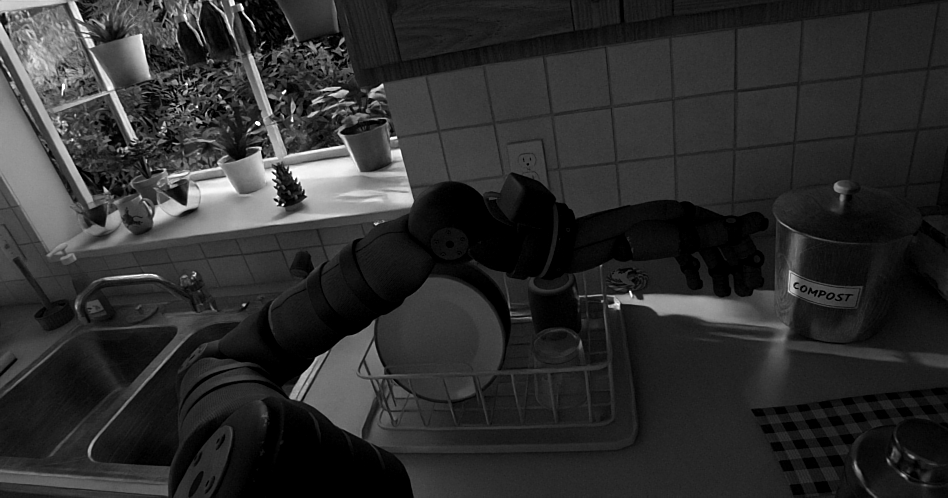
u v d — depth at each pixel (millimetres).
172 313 1230
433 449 728
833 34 838
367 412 808
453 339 769
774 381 719
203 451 225
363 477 216
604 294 765
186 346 1139
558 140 1012
